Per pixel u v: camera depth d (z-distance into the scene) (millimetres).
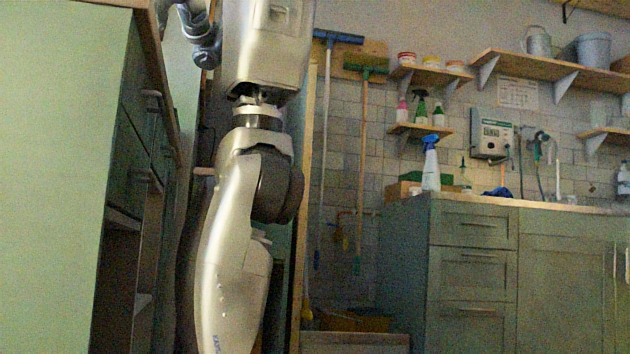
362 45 2914
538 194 3049
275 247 2042
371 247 2773
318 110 2821
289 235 2062
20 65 639
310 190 2746
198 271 681
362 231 2776
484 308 2182
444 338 2131
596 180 3161
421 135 2866
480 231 2238
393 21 3013
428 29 3057
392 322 2469
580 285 2313
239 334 667
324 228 2733
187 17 1055
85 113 649
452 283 2174
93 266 624
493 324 2189
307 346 2087
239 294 670
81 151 641
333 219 2750
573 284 2305
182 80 2027
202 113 2427
